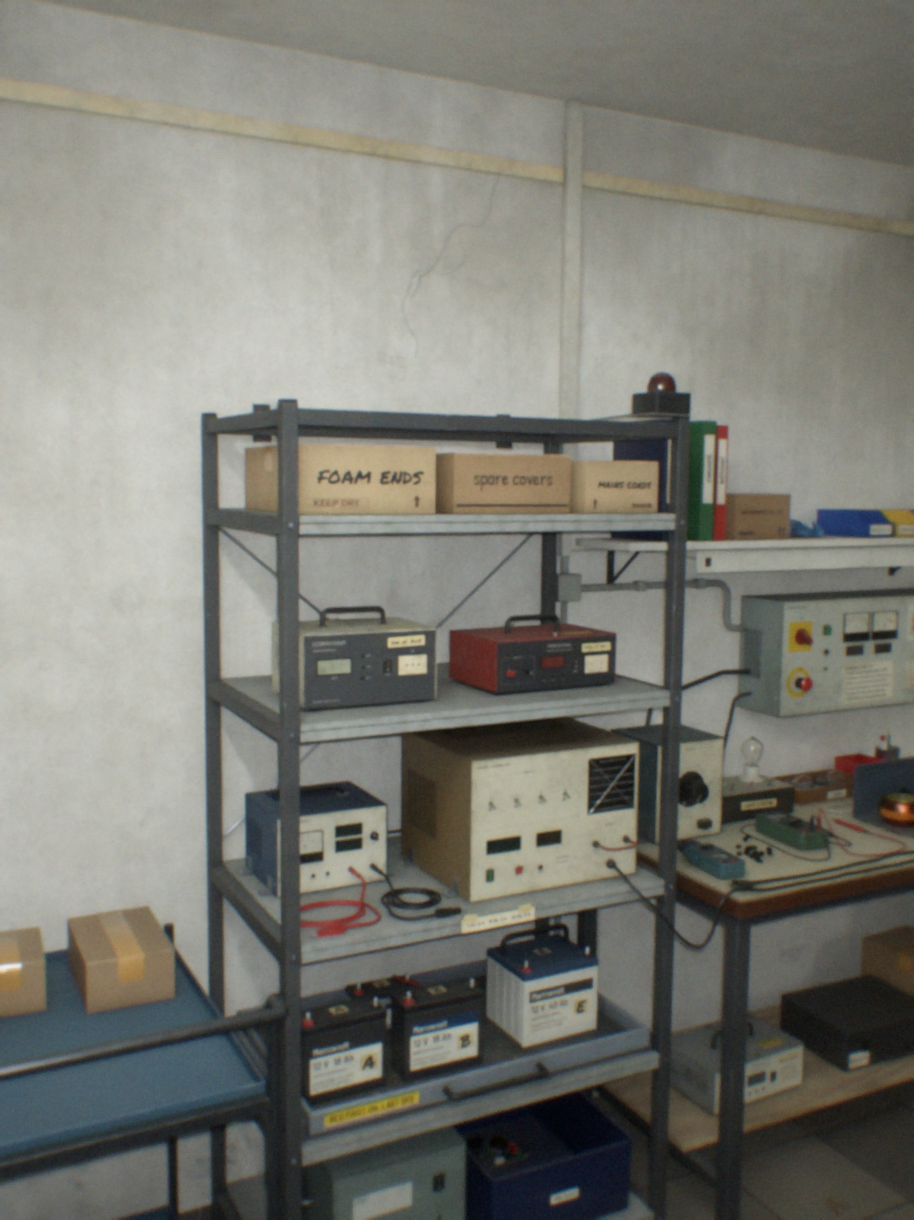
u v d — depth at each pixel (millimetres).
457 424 2196
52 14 2308
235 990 2693
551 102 2845
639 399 2452
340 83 2595
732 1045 2543
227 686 2496
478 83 2737
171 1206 2569
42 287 2350
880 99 2819
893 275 3430
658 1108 2594
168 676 2548
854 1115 3257
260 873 2491
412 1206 2378
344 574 2716
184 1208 2688
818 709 3229
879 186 3370
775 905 2504
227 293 2524
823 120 2987
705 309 3124
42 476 2386
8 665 2391
